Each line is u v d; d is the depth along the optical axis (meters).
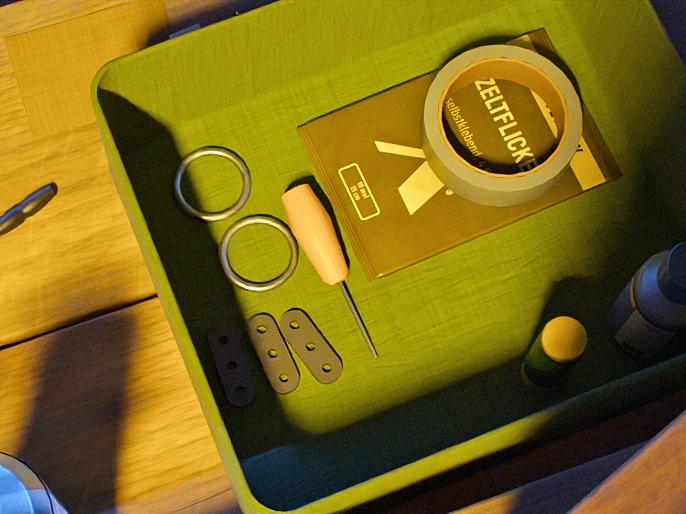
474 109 0.902
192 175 0.895
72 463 0.845
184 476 0.843
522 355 0.861
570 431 0.829
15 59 0.920
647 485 0.395
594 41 0.901
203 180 0.894
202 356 0.860
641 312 0.795
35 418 0.853
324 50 0.885
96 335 0.868
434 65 0.917
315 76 0.911
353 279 0.875
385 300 0.871
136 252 0.884
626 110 0.891
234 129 0.904
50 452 0.847
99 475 0.843
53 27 0.927
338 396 0.853
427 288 0.873
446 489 0.841
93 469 0.844
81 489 0.841
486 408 0.851
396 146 0.894
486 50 0.887
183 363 0.863
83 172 0.899
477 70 0.893
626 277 0.876
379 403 0.852
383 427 0.848
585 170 0.890
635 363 0.860
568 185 0.887
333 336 0.864
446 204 0.883
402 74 0.915
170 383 0.860
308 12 0.831
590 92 0.912
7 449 0.848
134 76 0.821
